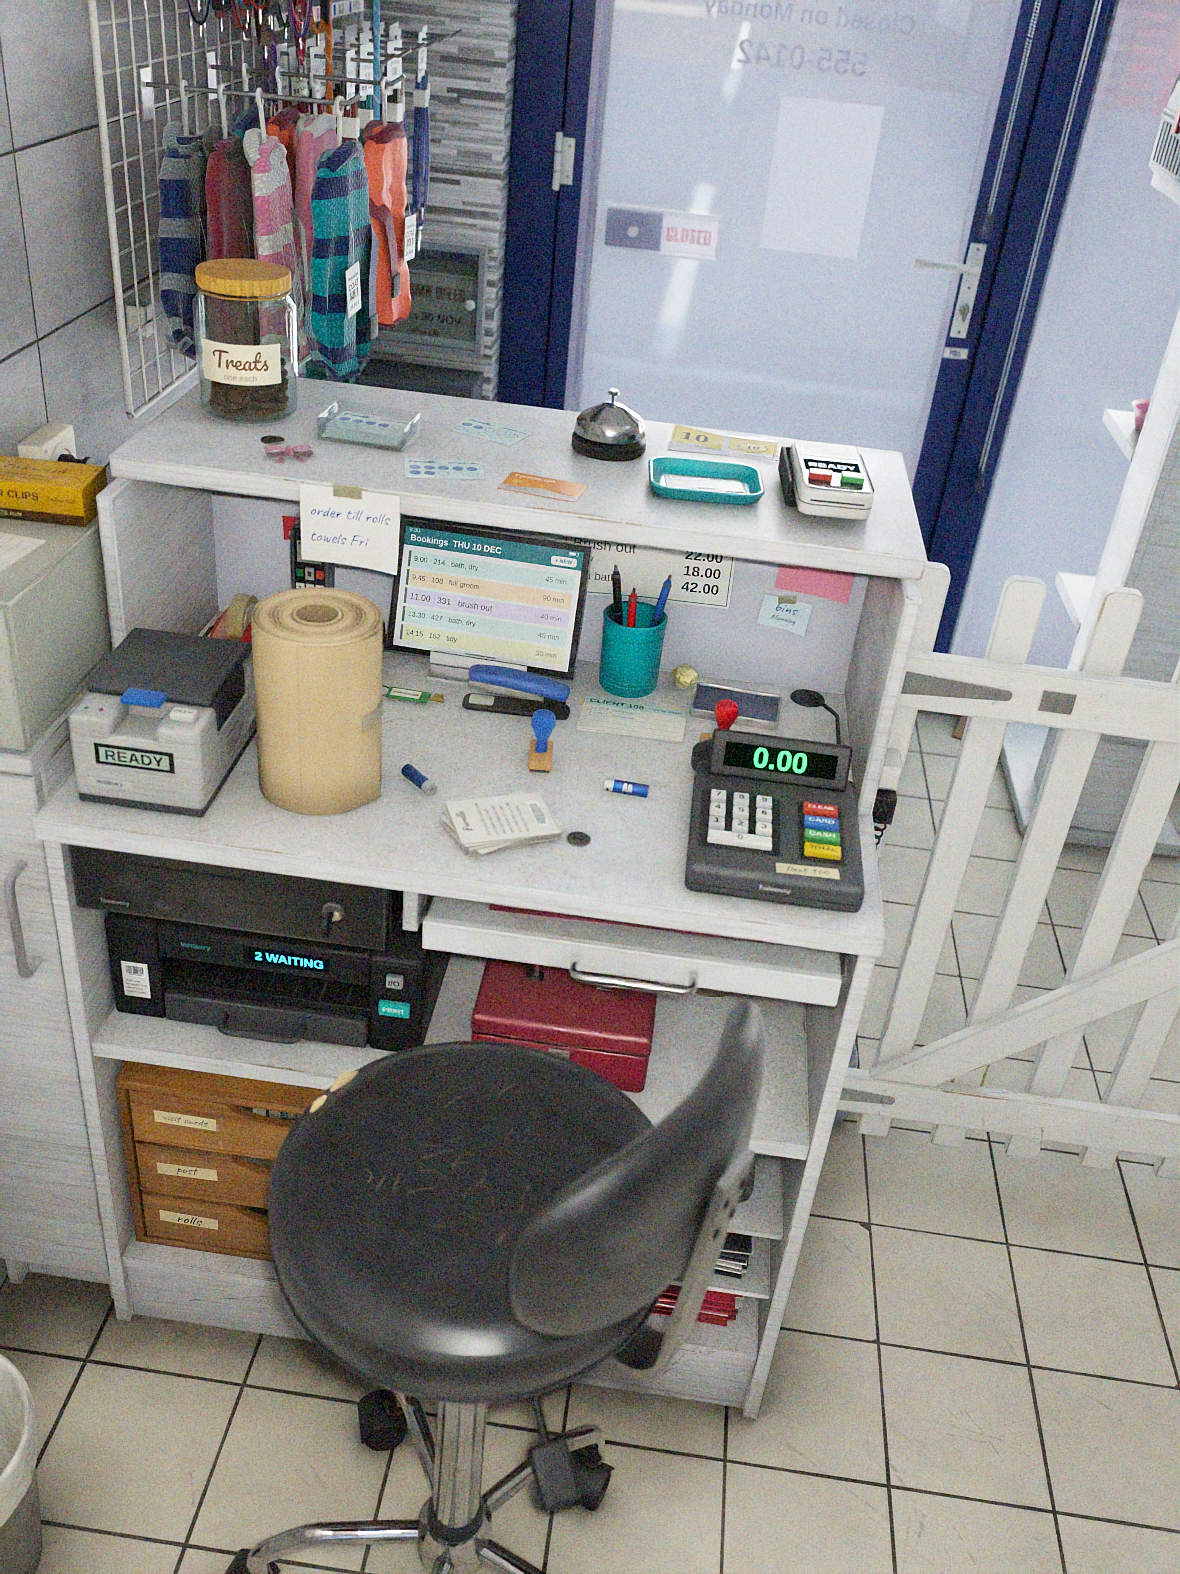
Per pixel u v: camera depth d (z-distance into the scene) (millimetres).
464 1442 1361
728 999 1710
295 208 1911
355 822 1418
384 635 1712
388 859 1370
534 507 1423
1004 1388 1850
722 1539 1644
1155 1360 1909
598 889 1360
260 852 1362
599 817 1466
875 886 1406
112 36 1670
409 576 1671
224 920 1424
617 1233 936
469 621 1674
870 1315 1928
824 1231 2044
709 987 1399
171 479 1445
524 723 1617
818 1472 1726
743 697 1697
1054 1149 2226
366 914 1400
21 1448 1401
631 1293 987
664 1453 1729
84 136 1634
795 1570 1621
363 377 2953
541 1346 1064
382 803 1451
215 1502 1626
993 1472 1748
